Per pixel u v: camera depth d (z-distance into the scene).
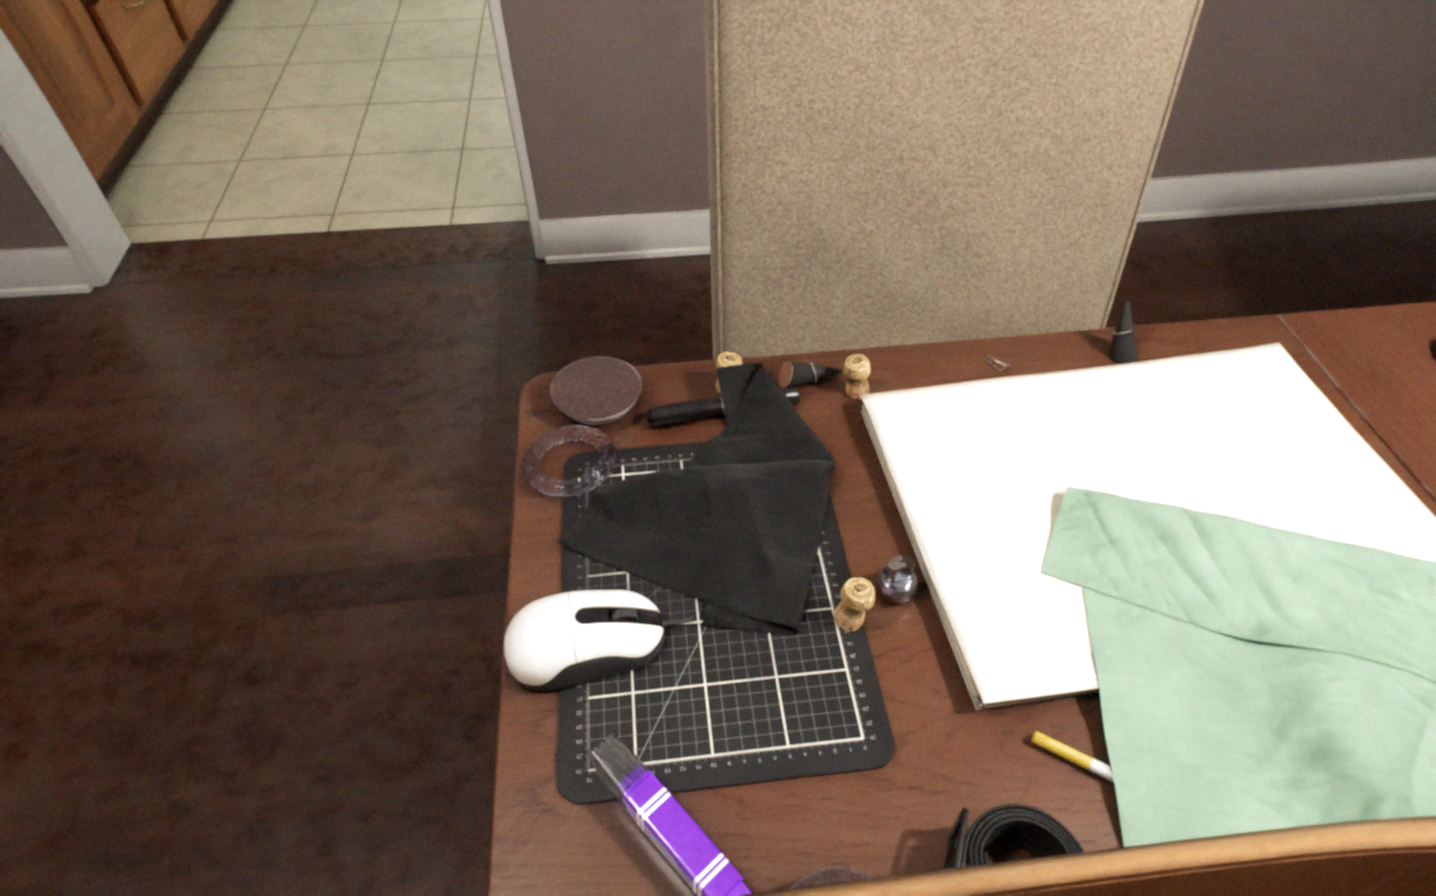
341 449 1.820
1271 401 0.803
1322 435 0.775
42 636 1.529
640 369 0.860
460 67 2.998
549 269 2.240
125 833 1.309
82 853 1.292
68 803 1.339
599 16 1.875
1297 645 0.619
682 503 0.724
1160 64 0.865
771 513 0.718
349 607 1.566
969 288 0.999
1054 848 0.531
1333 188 2.386
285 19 3.253
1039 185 0.930
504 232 2.347
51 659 1.499
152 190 2.477
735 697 0.623
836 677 0.634
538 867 0.551
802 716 0.614
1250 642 0.634
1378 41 2.127
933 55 0.841
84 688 1.463
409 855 1.285
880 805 0.576
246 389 1.940
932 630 0.663
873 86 0.853
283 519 1.698
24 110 1.966
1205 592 0.662
